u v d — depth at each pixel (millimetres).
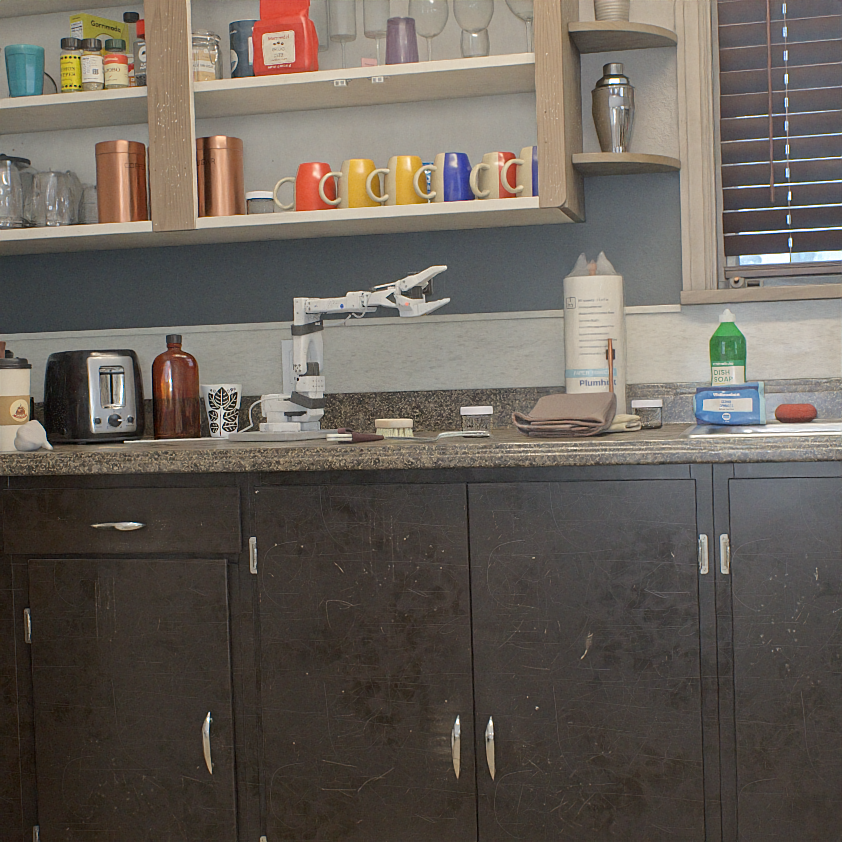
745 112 2812
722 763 2216
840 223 2778
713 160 2773
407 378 2927
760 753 2192
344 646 2344
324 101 2866
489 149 2869
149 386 3061
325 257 2965
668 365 2801
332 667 2350
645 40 2725
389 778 2334
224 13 2990
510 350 2874
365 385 2948
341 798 2354
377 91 2785
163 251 3049
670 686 2221
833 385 2719
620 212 2819
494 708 2288
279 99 2832
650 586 2223
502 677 2283
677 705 2219
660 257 2803
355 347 2950
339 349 2958
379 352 2939
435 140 2894
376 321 2932
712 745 2219
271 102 2859
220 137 2786
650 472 2226
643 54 2797
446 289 2907
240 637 2397
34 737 2494
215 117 2998
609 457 2205
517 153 2856
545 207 2566
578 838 2263
